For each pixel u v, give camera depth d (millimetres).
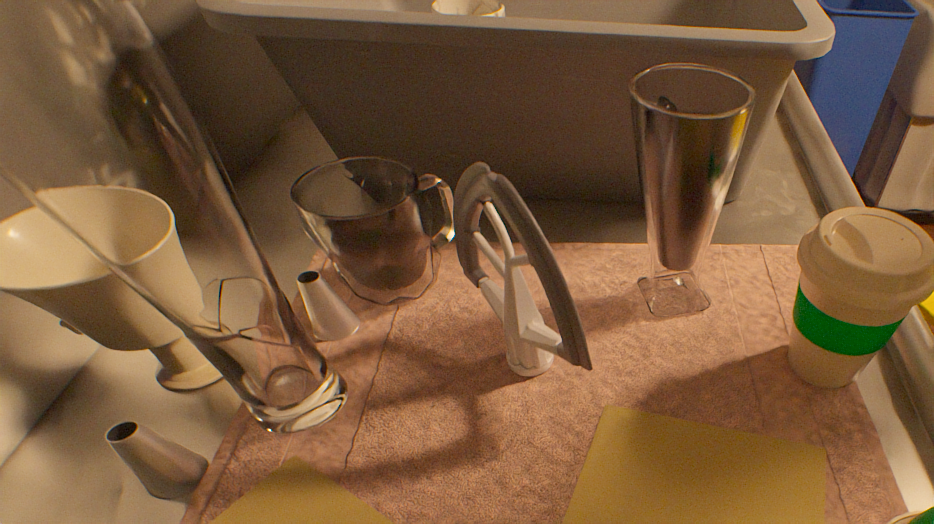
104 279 293
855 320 346
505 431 373
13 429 346
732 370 422
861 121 1743
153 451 312
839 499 355
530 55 438
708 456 368
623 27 416
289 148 596
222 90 534
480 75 450
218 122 528
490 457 359
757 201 587
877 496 358
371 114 475
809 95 1677
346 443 358
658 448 369
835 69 1612
